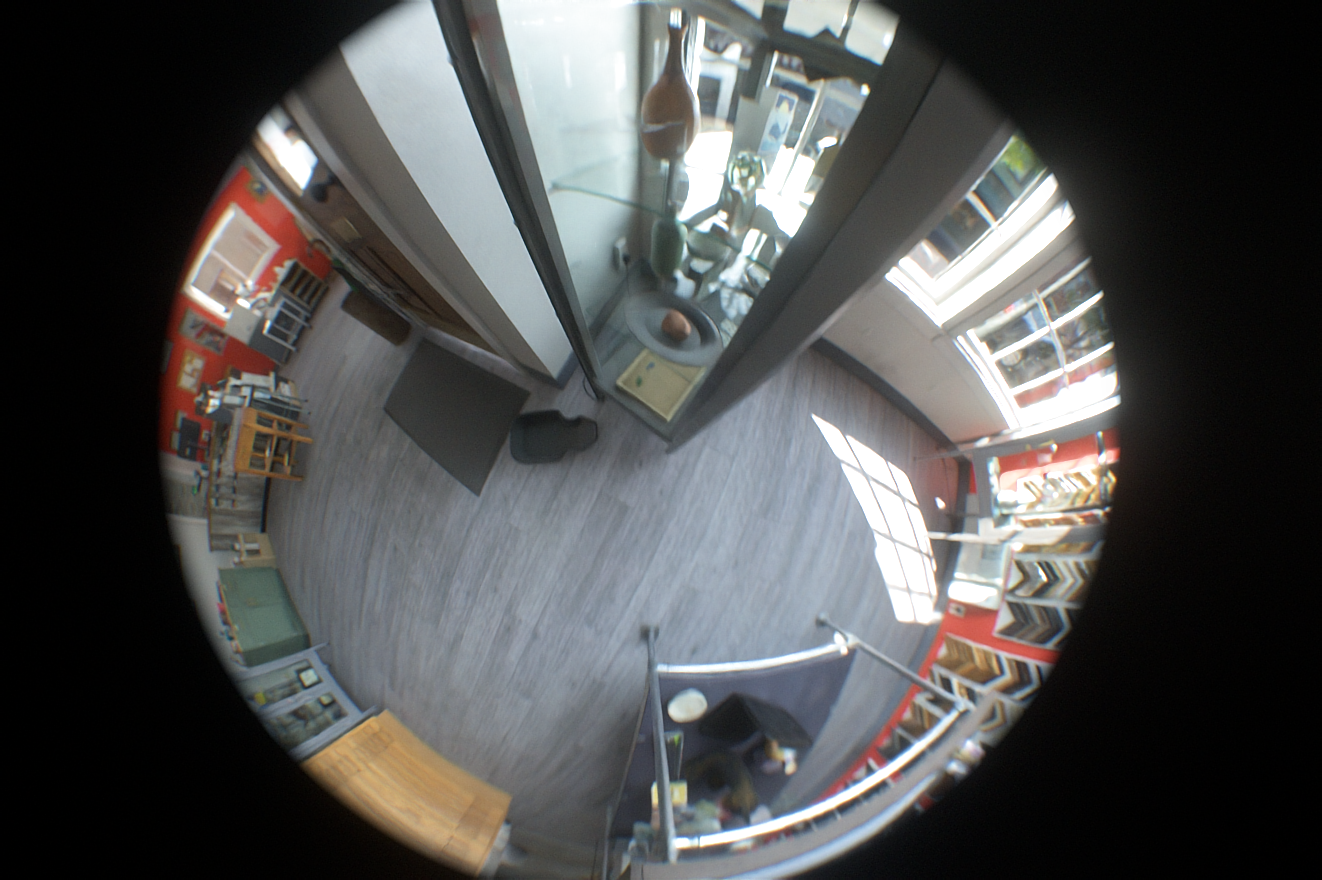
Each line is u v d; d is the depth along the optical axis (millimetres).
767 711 369
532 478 916
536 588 796
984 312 275
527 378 1032
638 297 475
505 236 376
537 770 434
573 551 843
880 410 1001
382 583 728
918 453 928
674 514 884
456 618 727
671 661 711
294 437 739
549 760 479
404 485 887
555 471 925
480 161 217
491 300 463
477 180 240
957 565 560
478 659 672
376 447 935
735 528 866
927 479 881
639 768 351
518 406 991
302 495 800
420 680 571
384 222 225
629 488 910
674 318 441
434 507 867
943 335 487
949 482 863
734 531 863
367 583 712
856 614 712
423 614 711
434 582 768
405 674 564
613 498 900
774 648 705
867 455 934
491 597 773
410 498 872
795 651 690
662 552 845
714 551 843
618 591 802
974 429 623
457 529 847
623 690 665
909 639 593
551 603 781
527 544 845
